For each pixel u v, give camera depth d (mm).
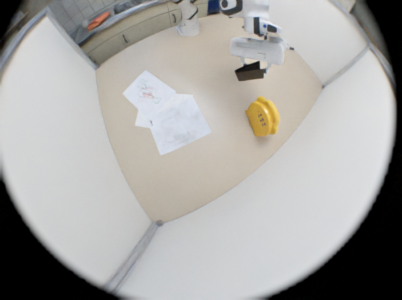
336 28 304
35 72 167
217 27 870
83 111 453
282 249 70
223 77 692
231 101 640
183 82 684
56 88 293
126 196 420
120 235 215
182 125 599
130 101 652
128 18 846
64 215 99
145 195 481
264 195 290
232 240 173
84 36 712
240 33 846
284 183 271
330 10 256
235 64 726
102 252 97
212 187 496
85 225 137
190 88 670
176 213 450
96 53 938
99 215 216
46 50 227
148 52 781
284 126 582
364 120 100
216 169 526
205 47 780
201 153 554
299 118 594
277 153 508
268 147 549
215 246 174
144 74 713
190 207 462
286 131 572
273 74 702
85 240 92
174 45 795
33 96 155
